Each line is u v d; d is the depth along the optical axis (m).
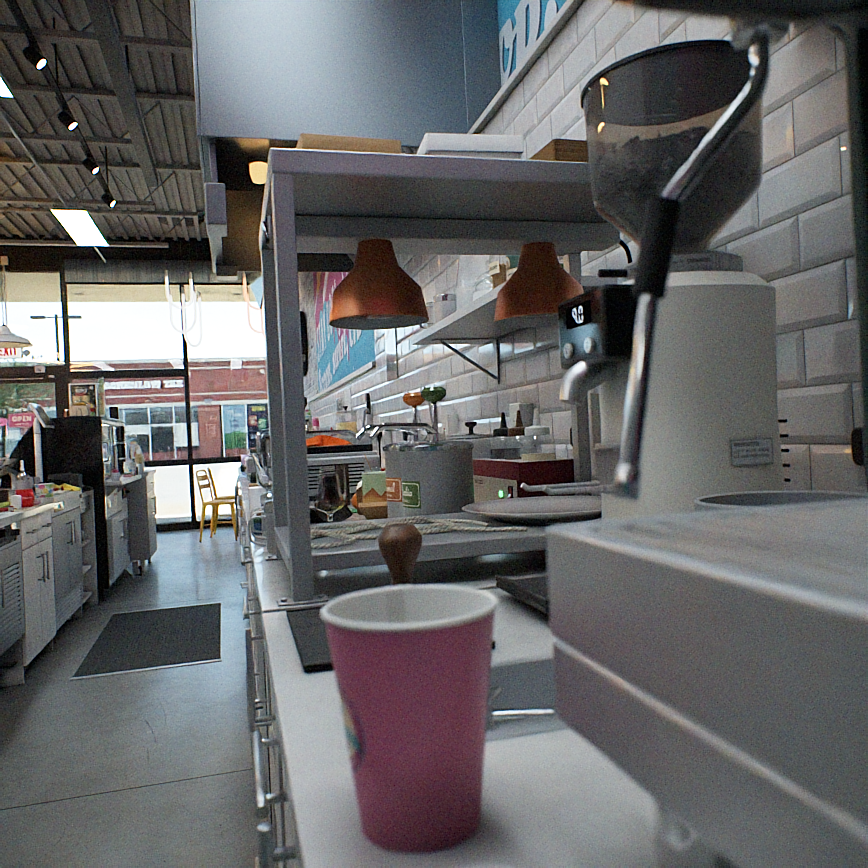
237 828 2.196
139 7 4.826
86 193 8.120
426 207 1.069
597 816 0.380
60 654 4.187
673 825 0.309
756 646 0.211
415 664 0.344
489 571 1.053
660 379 0.789
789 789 0.202
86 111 6.256
